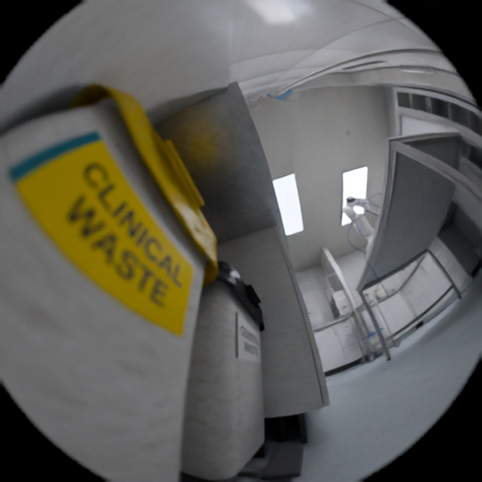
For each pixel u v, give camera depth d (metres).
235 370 0.191
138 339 0.083
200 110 0.457
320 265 3.682
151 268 0.121
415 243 0.933
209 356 0.189
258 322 0.410
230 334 0.225
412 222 0.761
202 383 0.159
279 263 0.613
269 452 0.131
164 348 0.101
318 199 2.553
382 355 1.121
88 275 0.066
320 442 0.119
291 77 0.590
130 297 0.091
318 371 0.287
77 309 0.053
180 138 0.517
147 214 0.134
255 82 0.560
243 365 0.223
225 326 0.229
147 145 0.137
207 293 0.273
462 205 0.448
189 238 0.200
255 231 0.812
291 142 1.961
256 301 0.375
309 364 0.311
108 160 0.096
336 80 1.013
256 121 1.786
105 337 0.062
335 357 1.734
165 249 0.147
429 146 0.385
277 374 0.324
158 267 0.130
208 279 0.249
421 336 0.608
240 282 0.310
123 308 0.083
